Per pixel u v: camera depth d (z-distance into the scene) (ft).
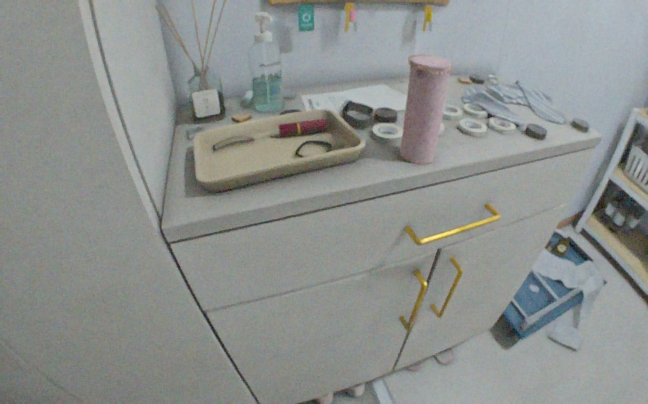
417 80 1.162
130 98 0.952
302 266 1.453
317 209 1.261
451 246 1.786
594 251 4.636
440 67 1.101
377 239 1.508
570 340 3.399
